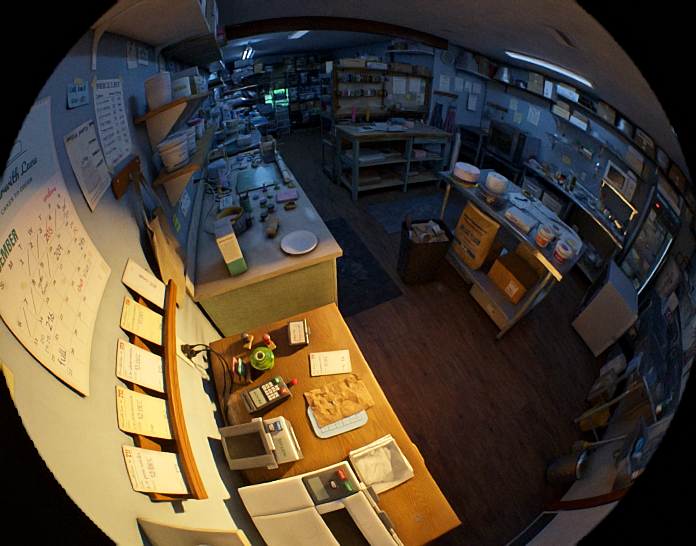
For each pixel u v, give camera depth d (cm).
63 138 11.9
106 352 26.3
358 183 294.8
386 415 71.1
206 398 66.0
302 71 470.9
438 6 79.6
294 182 154.3
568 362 141.6
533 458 92.7
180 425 32.9
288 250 105.1
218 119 340.9
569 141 181.4
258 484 47.0
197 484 24.6
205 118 118.3
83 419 11.9
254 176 163.1
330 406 73.3
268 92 466.5
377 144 316.1
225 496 37.5
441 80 252.1
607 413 74.6
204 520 21.8
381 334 176.5
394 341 172.4
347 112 261.9
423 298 198.7
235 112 394.1
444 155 296.5
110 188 36.1
